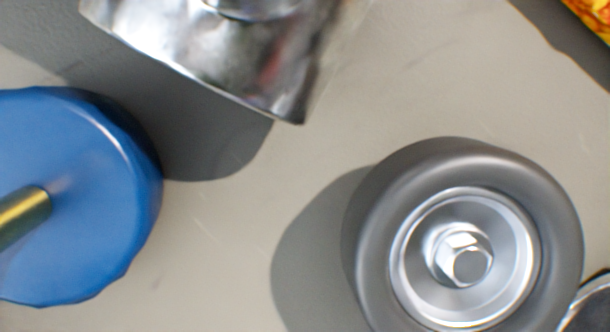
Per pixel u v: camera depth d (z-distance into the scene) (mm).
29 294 142
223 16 98
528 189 124
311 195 169
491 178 123
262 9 95
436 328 135
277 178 167
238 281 174
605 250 178
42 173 136
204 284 173
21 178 136
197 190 167
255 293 175
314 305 177
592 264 179
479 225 134
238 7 94
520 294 135
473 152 123
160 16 98
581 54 165
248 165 166
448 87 165
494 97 166
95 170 137
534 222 131
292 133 165
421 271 136
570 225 126
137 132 150
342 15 110
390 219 124
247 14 97
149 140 159
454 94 165
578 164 172
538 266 133
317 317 178
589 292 174
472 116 167
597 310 175
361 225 126
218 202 168
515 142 169
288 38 103
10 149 135
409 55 162
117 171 137
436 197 128
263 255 172
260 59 102
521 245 134
